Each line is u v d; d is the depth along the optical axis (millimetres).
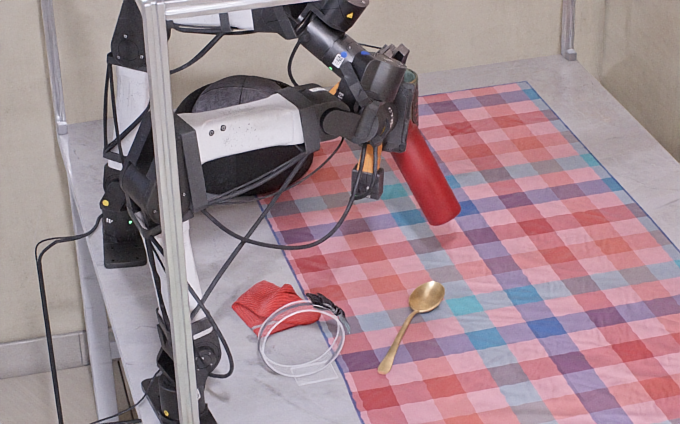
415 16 3502
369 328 2545
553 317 2555
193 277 2233
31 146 3431
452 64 3579
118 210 2732
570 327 2530
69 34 3333
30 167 3454
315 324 2561
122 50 2571
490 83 3292
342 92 2268
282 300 2579
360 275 2679
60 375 3681
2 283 3570
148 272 2709
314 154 3049
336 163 3016
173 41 3395
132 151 2170
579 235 2767
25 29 3304
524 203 2867
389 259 2719
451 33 3542
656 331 2512
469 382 2414
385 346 2501
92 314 3351
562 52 3396
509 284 2642
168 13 1628
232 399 2397
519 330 2527
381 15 3481
